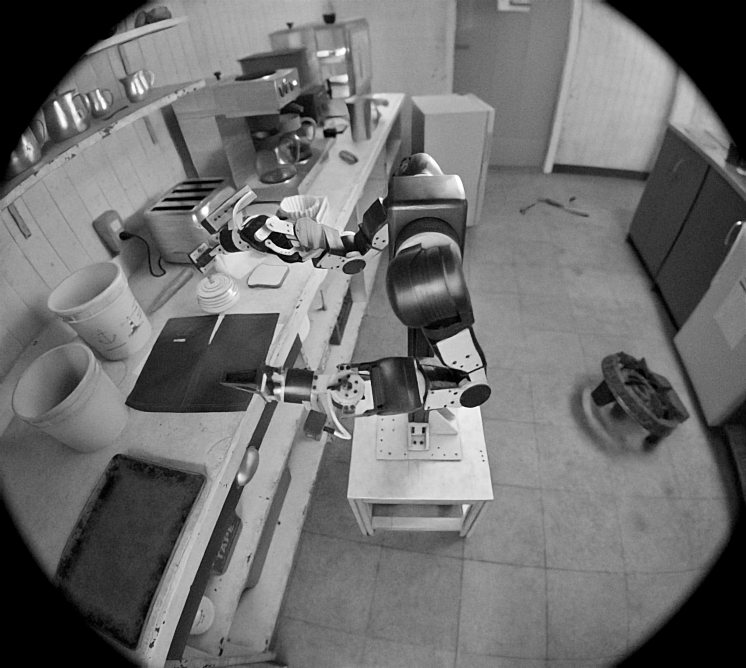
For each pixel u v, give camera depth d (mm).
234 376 545
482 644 1050
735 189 1302
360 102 1827
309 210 1200
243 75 1183
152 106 851
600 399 1442
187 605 590
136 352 917
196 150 1301
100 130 714
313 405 547
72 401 616
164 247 1130
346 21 1954
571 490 1370
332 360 1782
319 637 1098
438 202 507
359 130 1828
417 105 2236
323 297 1565
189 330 954
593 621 1049
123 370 876
